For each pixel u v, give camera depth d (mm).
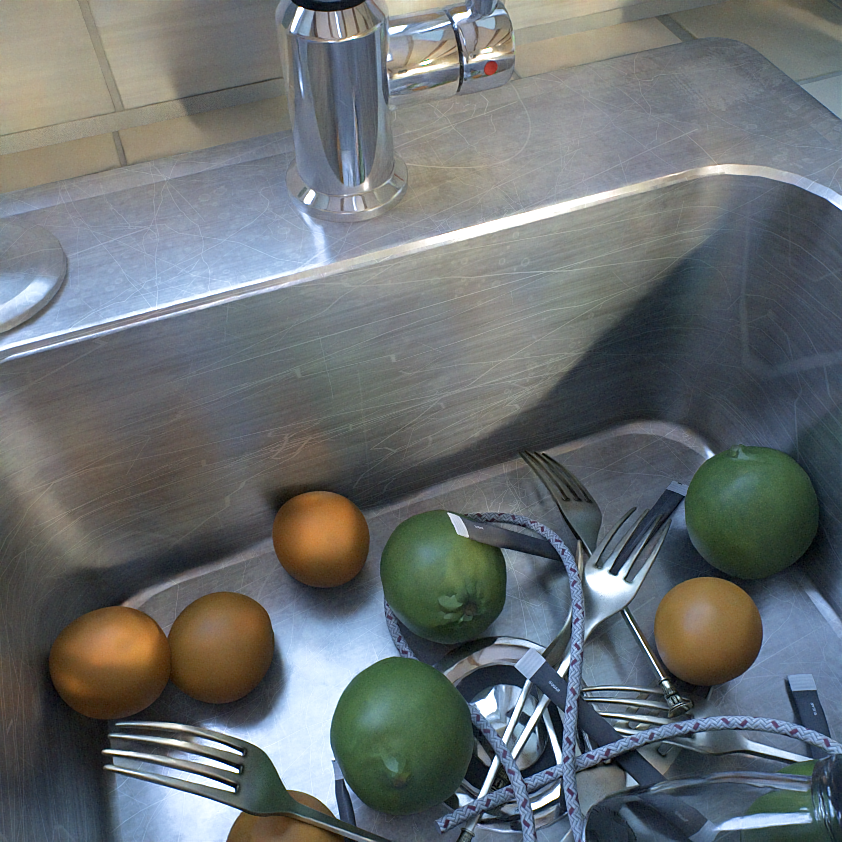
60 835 306
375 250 324
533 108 384
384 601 412
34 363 299
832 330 365
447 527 372
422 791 315
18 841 274
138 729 379
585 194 345
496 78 318
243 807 290
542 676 359
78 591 384
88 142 373
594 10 430
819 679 391
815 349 378
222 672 356
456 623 359
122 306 305
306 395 365
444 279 344
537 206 340
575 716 348
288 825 310
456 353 382
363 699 324
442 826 323
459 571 358
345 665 397
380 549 435
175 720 381
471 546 365
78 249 325
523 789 337
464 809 329
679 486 453
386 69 299
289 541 388
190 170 355
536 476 463
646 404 473
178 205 341
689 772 366
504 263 351
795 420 402
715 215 375
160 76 372
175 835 351
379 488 440
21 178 357
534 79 396
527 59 415
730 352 427
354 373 366
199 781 365
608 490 457
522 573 426
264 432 373
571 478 449
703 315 419
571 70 401
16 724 303
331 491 425
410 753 312
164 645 355
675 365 448
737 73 401
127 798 361
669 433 479
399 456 425
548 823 352
